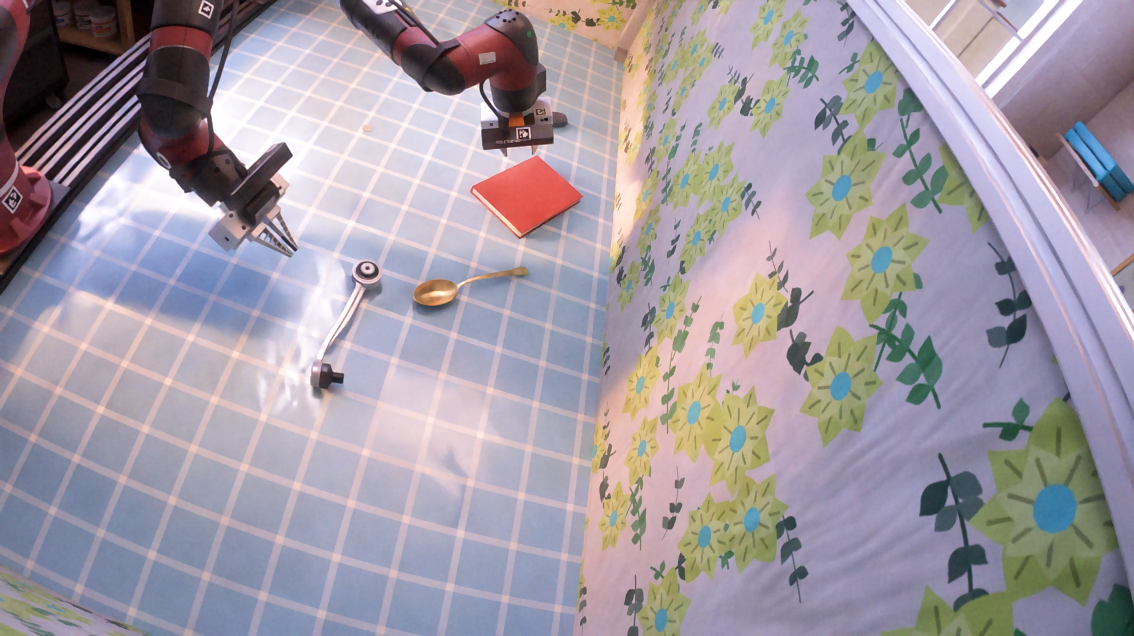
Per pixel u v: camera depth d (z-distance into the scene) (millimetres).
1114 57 1670
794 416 460
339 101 1140
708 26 1009
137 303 729
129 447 619
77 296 688
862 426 377
